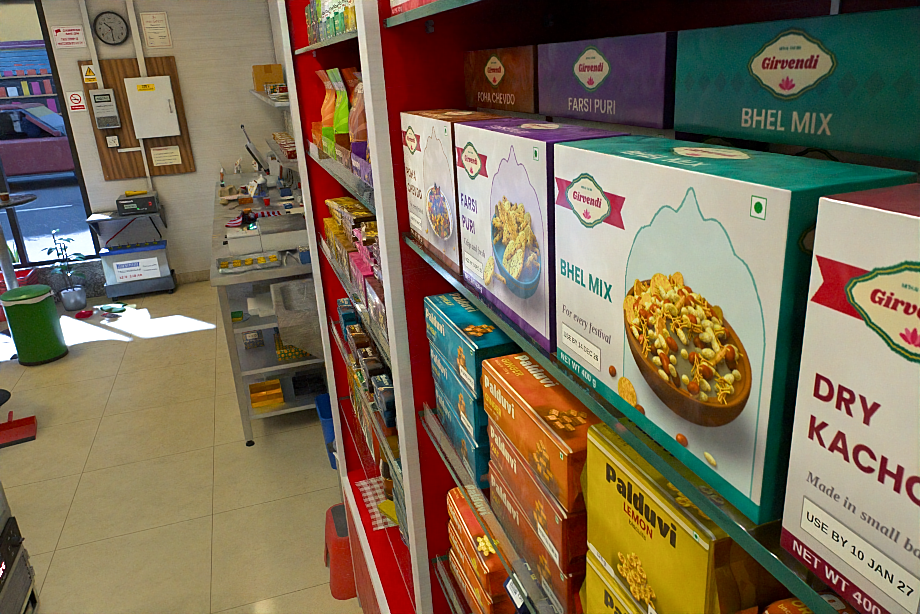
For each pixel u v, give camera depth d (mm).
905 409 222
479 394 738
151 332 5087
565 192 429
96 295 6015
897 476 229
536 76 649
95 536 2832
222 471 3241
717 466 324
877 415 233
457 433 833
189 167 5948
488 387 680
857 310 234
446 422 888
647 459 373
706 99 420
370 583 1822
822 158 442
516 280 534
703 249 309
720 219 294
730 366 304
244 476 3189
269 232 3457
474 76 794
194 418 3762
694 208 310
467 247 644
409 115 774
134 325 5256
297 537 2749
